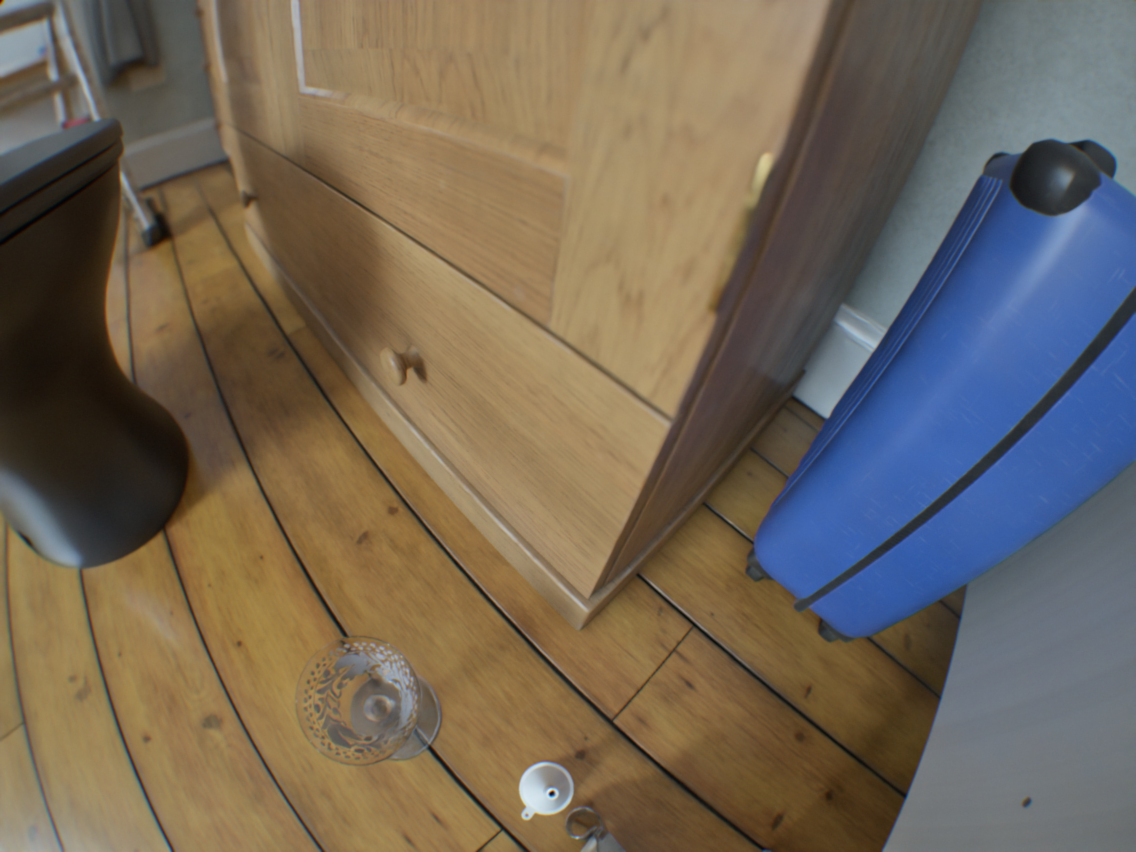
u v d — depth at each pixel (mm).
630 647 430
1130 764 77
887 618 343
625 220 163
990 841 121
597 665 413
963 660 268
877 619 351
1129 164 222
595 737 364
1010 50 264
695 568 501
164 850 200
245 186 688
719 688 407
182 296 721
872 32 99
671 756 357
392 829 279
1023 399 190
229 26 393
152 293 719
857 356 618
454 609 431
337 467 521
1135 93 176
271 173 499
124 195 746
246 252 855
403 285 338
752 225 128
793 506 389
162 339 629
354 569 440
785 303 237
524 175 187
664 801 327
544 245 203
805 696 404
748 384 304
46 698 238
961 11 183
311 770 297
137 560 378
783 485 605
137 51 783
